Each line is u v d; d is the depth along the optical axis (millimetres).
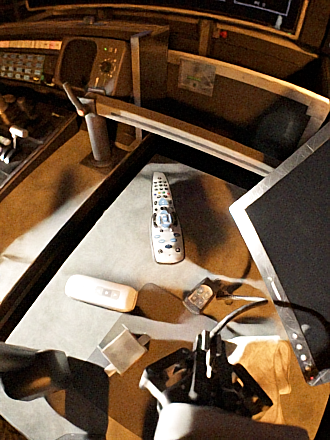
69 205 489
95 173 544
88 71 480
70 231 486
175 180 538
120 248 437
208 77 570
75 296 367
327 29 580
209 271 417
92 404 286
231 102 594
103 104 427
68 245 528
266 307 380
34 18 1046
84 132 634
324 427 327
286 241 332
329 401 369
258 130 614
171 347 340
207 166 803
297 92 486
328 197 289
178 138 430
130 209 488
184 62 566
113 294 371
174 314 370
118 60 433
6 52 611
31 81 603
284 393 290
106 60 442
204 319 367
